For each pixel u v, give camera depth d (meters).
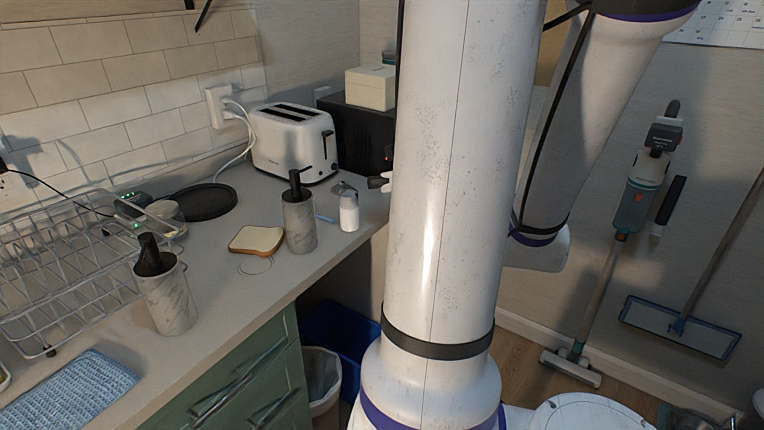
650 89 1.207
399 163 0.360
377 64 1.287
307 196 0.881
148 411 0.627
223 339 0.726
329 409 1.317
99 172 1.006
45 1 0.833
